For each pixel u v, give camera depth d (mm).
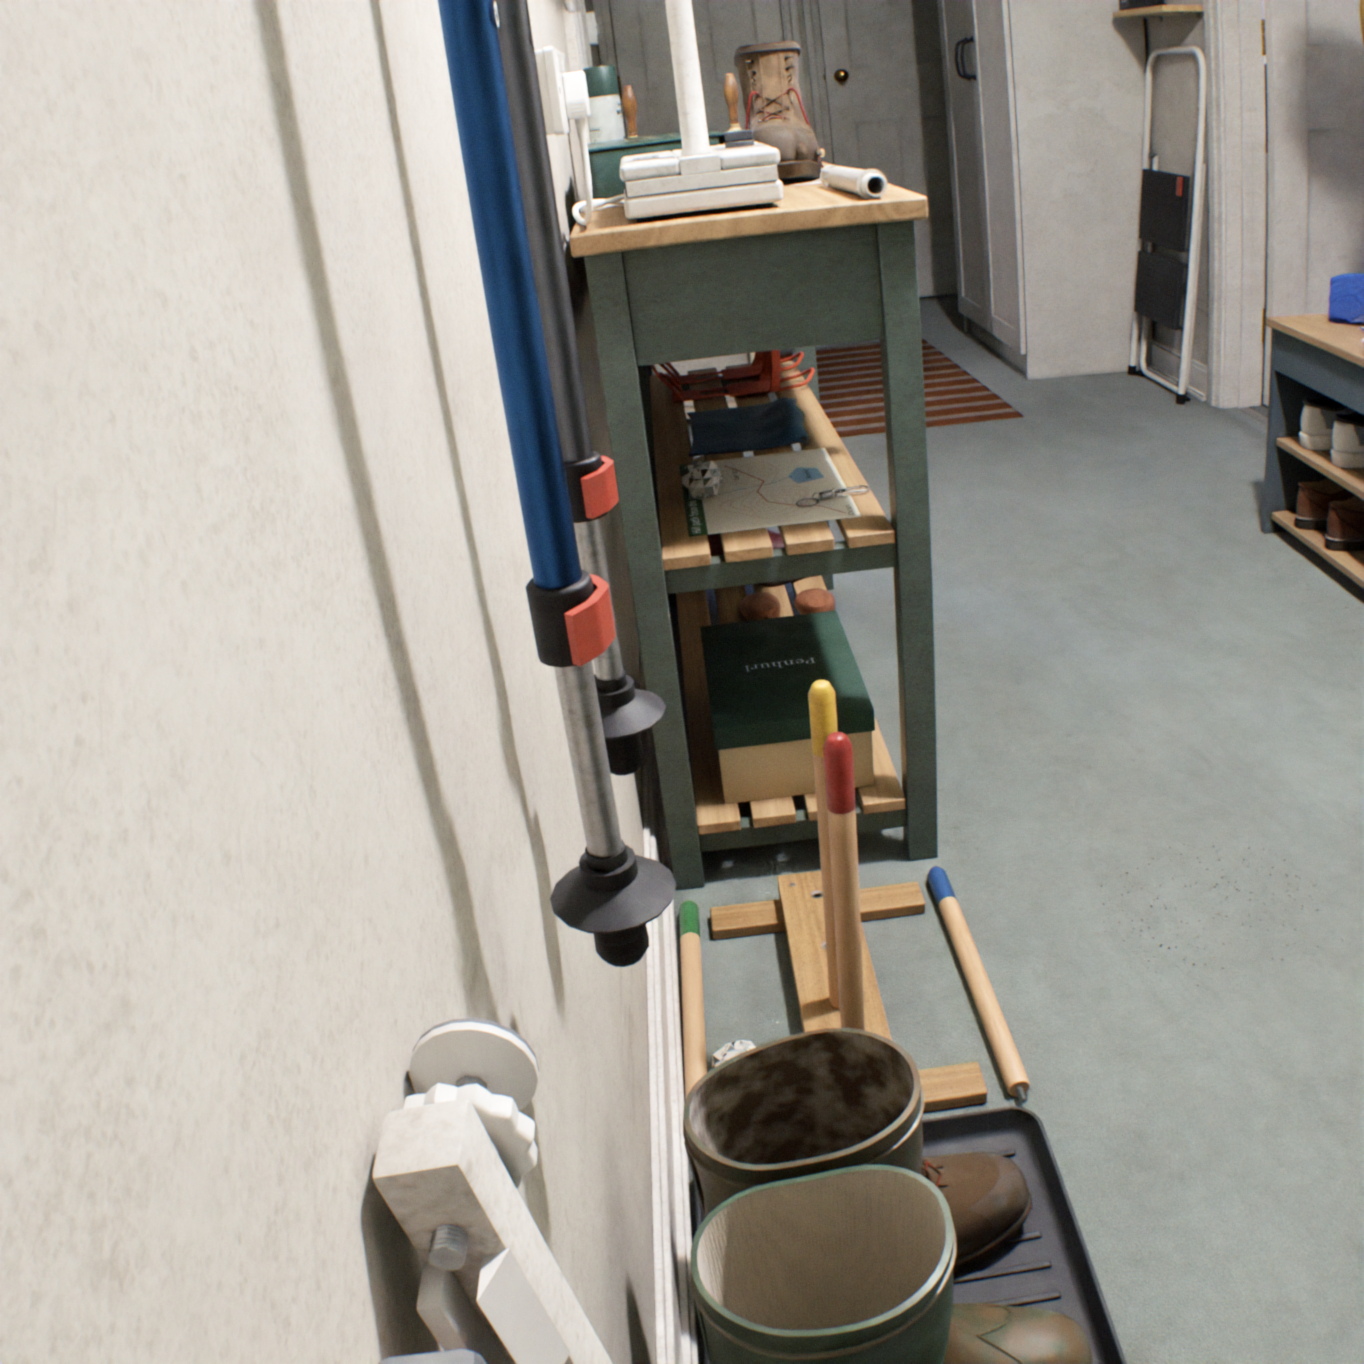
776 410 1865
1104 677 1985
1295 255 3045
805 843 1677
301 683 300
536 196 526
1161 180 3265
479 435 629
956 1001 1355
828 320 1300
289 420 312
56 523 183
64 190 191
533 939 606
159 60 234
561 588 439
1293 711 1805
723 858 1670
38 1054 157
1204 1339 914
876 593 2404
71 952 171
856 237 1260
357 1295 268
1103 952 1389
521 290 392
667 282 1278
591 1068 760
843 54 4725
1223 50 2844
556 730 809
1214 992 1296
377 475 402
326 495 340
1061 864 1554
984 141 3726
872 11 4655
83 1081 168
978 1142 1159
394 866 365
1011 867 1564
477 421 628
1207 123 3000
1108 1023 1283
